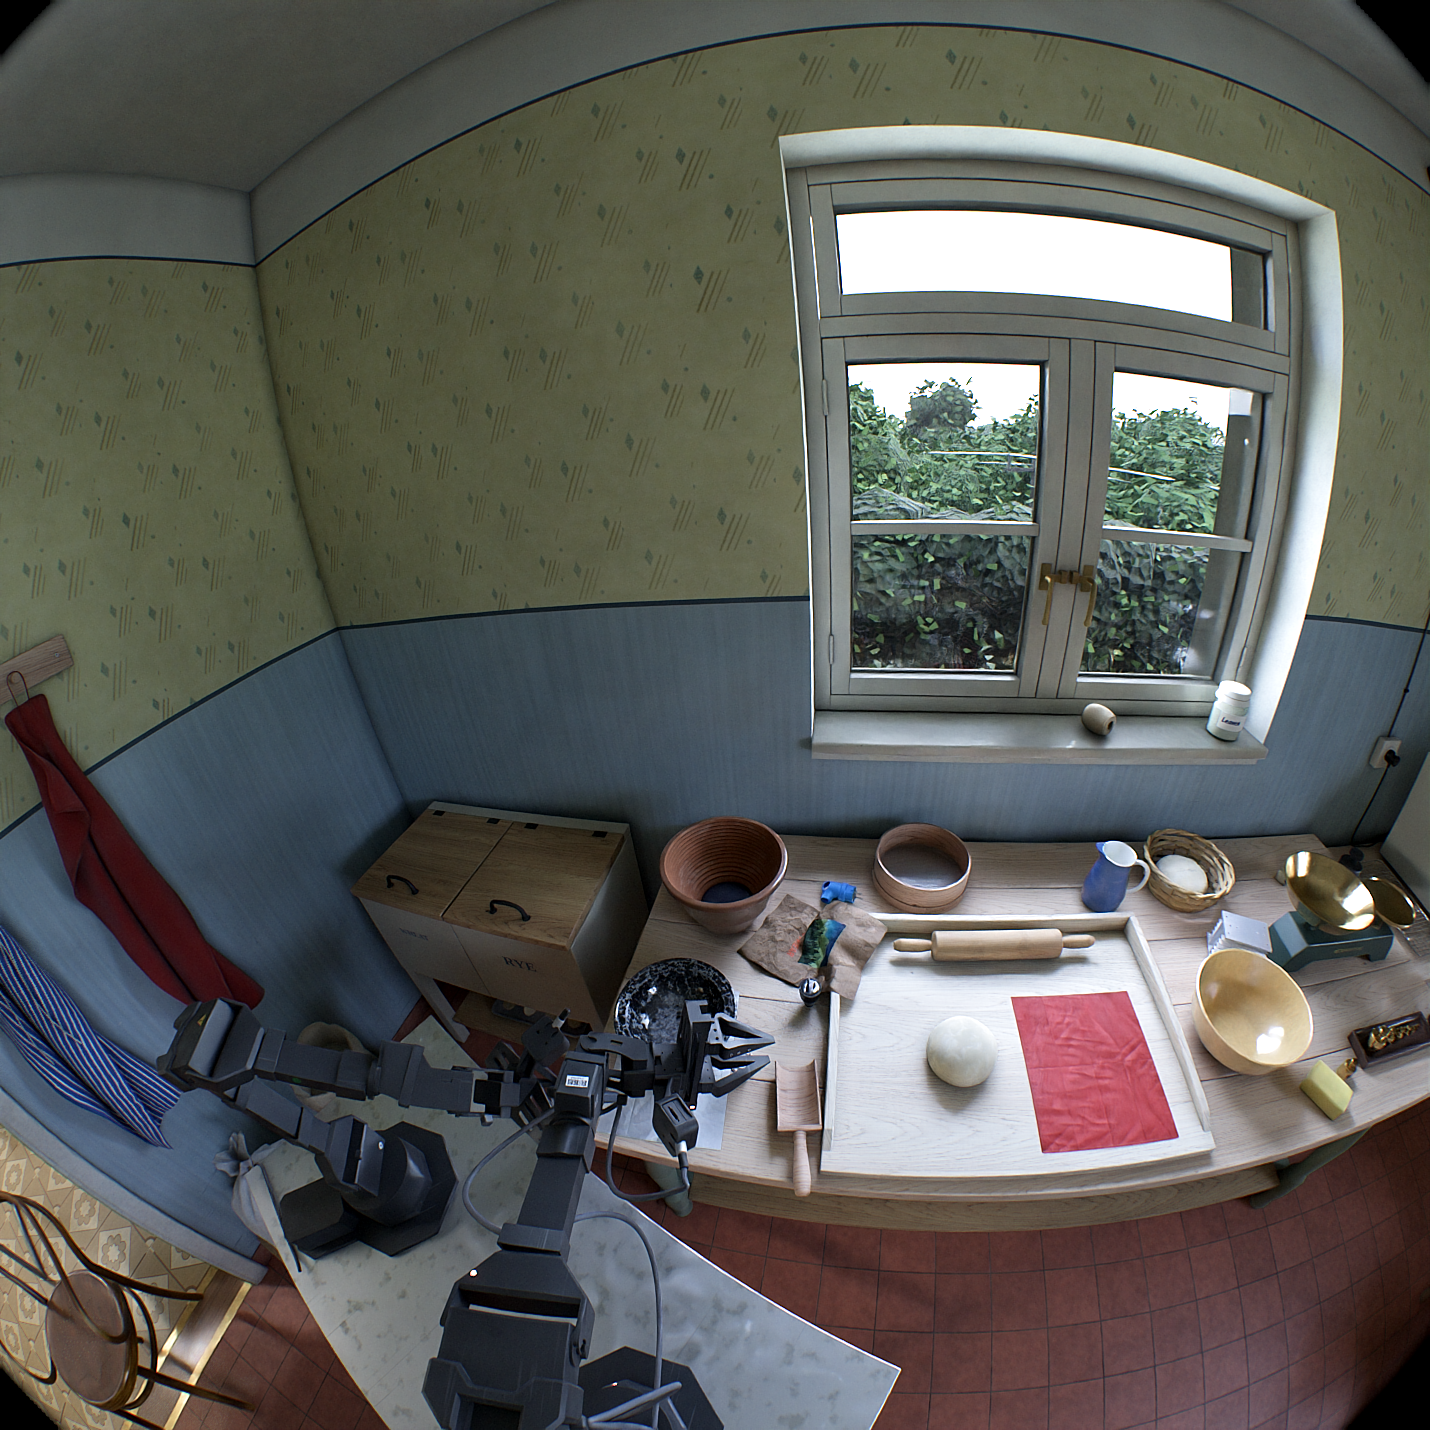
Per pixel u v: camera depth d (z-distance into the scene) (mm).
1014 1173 541
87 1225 649
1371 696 737
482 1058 1559
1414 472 498
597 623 1187
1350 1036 472
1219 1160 445
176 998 786
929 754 1107
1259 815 966
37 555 564
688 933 1067
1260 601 867
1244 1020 613
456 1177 596
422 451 1080
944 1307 793
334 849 1394
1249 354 654
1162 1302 599
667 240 778
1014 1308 740
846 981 859
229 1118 896
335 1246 469
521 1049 1593
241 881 1074
